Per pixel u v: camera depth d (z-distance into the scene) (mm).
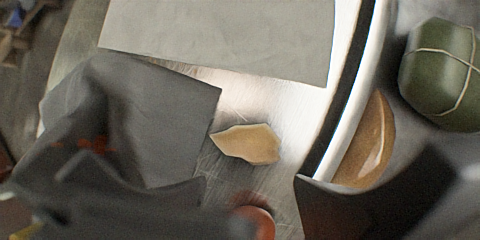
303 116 160
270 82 167
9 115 1616
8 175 1467
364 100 127
